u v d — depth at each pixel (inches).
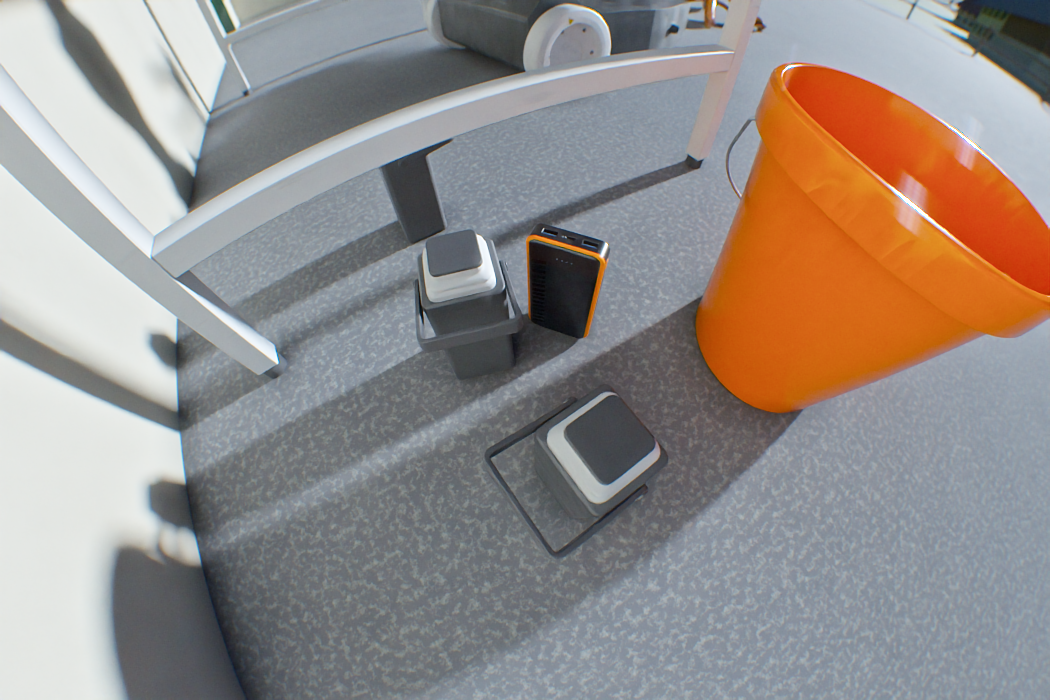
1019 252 5.50
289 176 9.13
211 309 10.48
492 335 9.56
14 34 5.97
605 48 24.46
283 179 9.08
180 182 22.74
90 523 6.71
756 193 8.85
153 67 21.29
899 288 5.54
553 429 7.94
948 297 4.51
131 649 5.57
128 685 4.73
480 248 10.38
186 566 9.69
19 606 3.30
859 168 4.94
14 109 3.20
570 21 21.13
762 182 8.40
